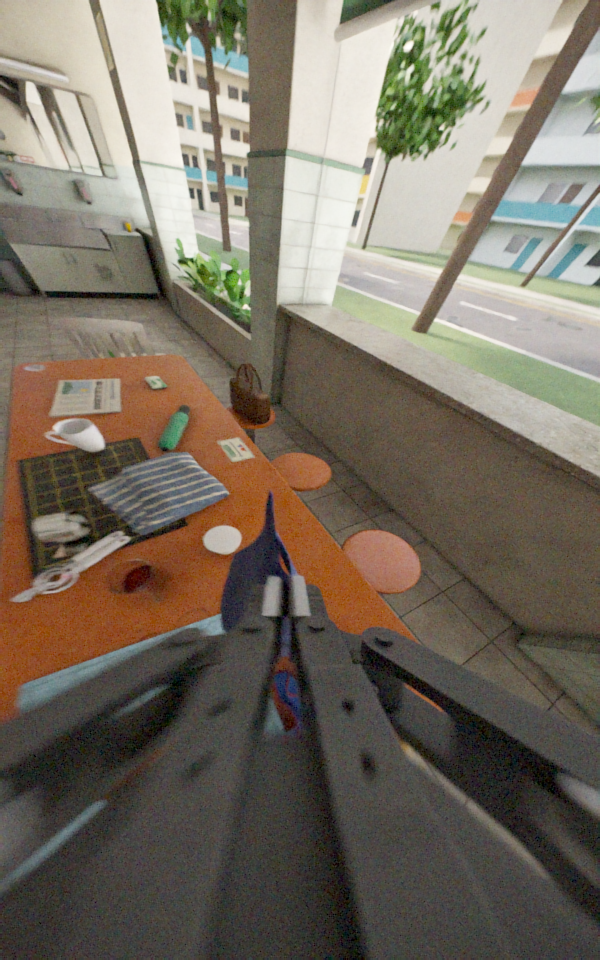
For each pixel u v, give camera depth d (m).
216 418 0.884
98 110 2.701
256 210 1.303
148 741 0.055
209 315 2.602
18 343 2.526
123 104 2.107
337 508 1.536
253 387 1.237
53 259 3.234
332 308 1.593
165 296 4.157
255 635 0.070
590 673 0.898
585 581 0.866
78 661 0.399
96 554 0.503
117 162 3.021
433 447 1.139
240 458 0.758
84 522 0.548
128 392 0.934
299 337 1.615
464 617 1.177
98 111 2.705
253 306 1.749
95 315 3.281
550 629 1.049
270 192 1.171
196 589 0.492
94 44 2.415
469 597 1.245
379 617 0.494
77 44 2.385
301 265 1.385
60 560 0.498
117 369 1.041
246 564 0.255
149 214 2.752
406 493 1.415
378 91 0.975
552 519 0.868
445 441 1.077
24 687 0.370
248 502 0.650
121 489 0.608
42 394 0.867
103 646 0.416
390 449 1.370
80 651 0.408
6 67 2.350
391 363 1.058
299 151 1.027
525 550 0.993
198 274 2.516
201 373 2.521
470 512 1.125
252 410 1.269
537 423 0.834
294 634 0.082
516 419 0.837
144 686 0.053
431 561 1.359
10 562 0.488
